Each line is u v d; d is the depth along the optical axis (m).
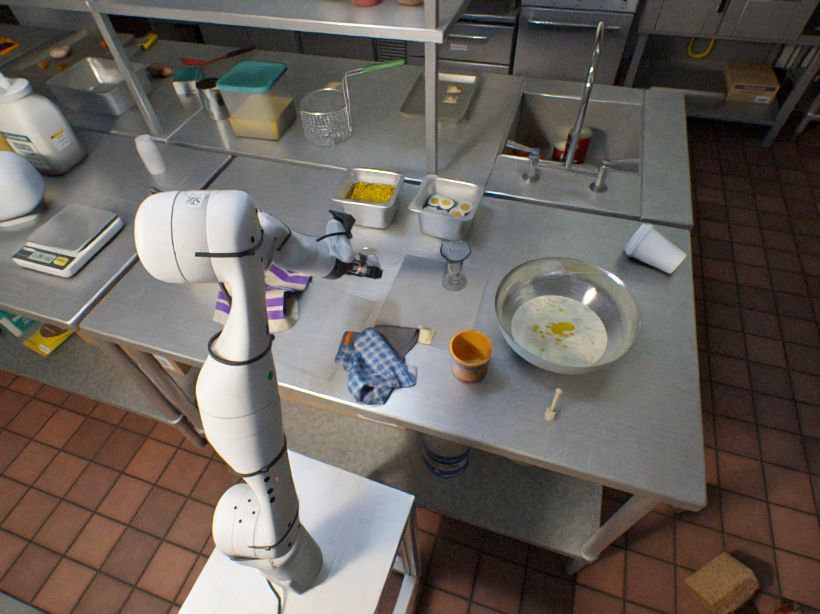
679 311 1.106
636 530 1.637
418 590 1.553
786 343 2.086
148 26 4.807
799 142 3.032
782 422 1.858
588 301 1.100
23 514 1.767
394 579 1.576
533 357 0.938
